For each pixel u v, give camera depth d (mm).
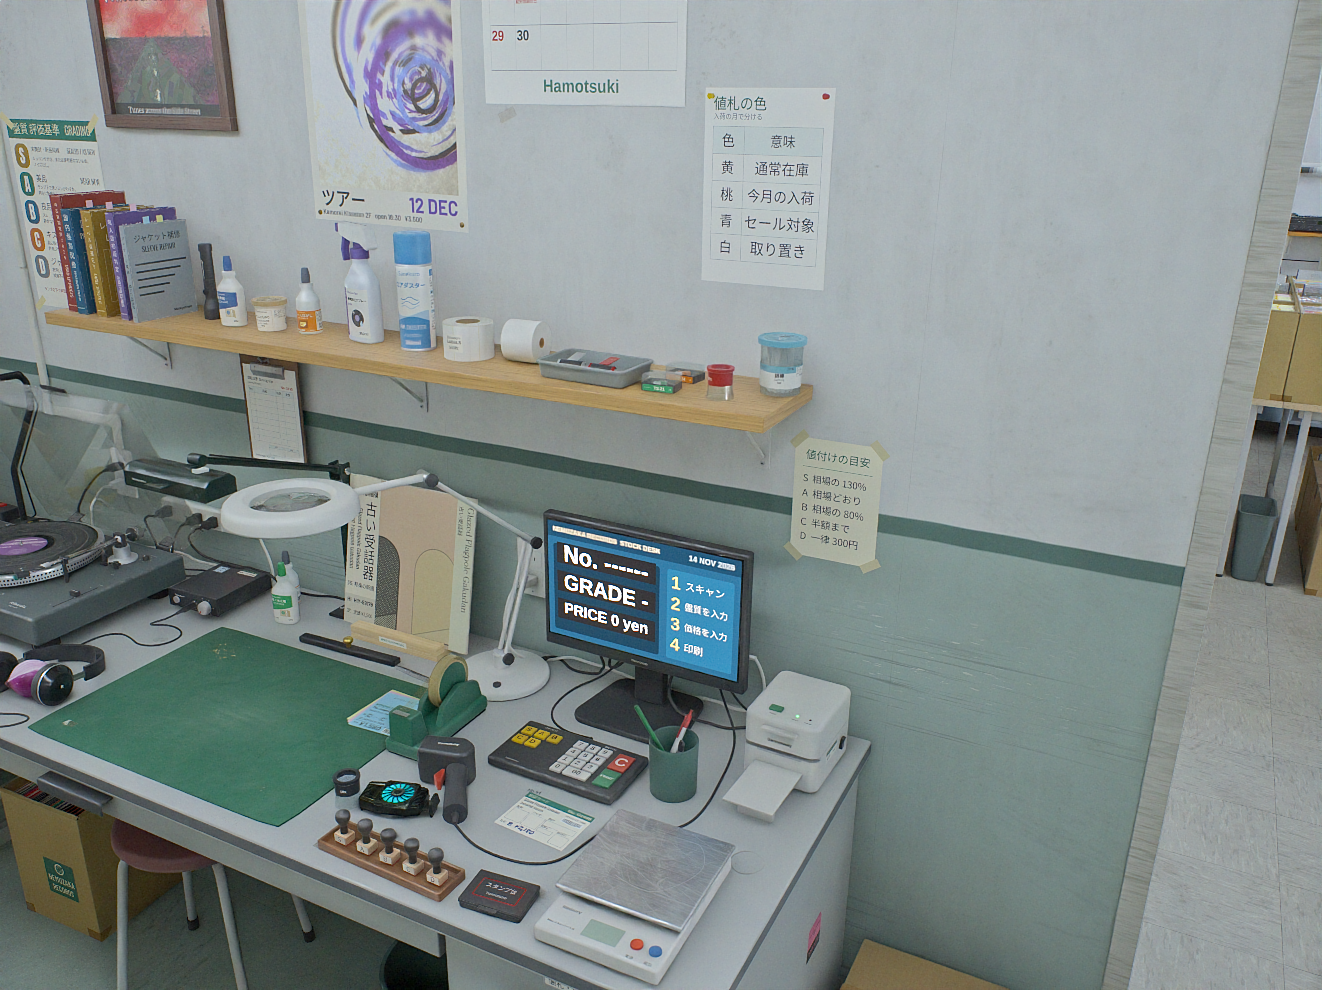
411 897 1512
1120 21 1402
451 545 2122
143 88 2210
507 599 2068
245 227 2210
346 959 2385
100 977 2329
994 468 1657
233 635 2226
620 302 1865
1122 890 1765
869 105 1577
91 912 2403
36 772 1897
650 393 1684
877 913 2013
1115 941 1799
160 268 2170
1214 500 1520
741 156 1687
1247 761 3141
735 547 1911
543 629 2174
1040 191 1508
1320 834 2831
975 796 1844
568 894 1476
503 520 2135
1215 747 3207
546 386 1723
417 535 2156
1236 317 1438
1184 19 1370
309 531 1626
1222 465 1501
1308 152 5802
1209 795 2985
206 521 2472
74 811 2400
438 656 2137
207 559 2594
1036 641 1711
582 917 1435
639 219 1801
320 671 2092
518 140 1860
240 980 2140
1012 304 1571
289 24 2005
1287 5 1318
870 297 1663
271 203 2158
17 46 2352
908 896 1970
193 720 1924
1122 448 1563
